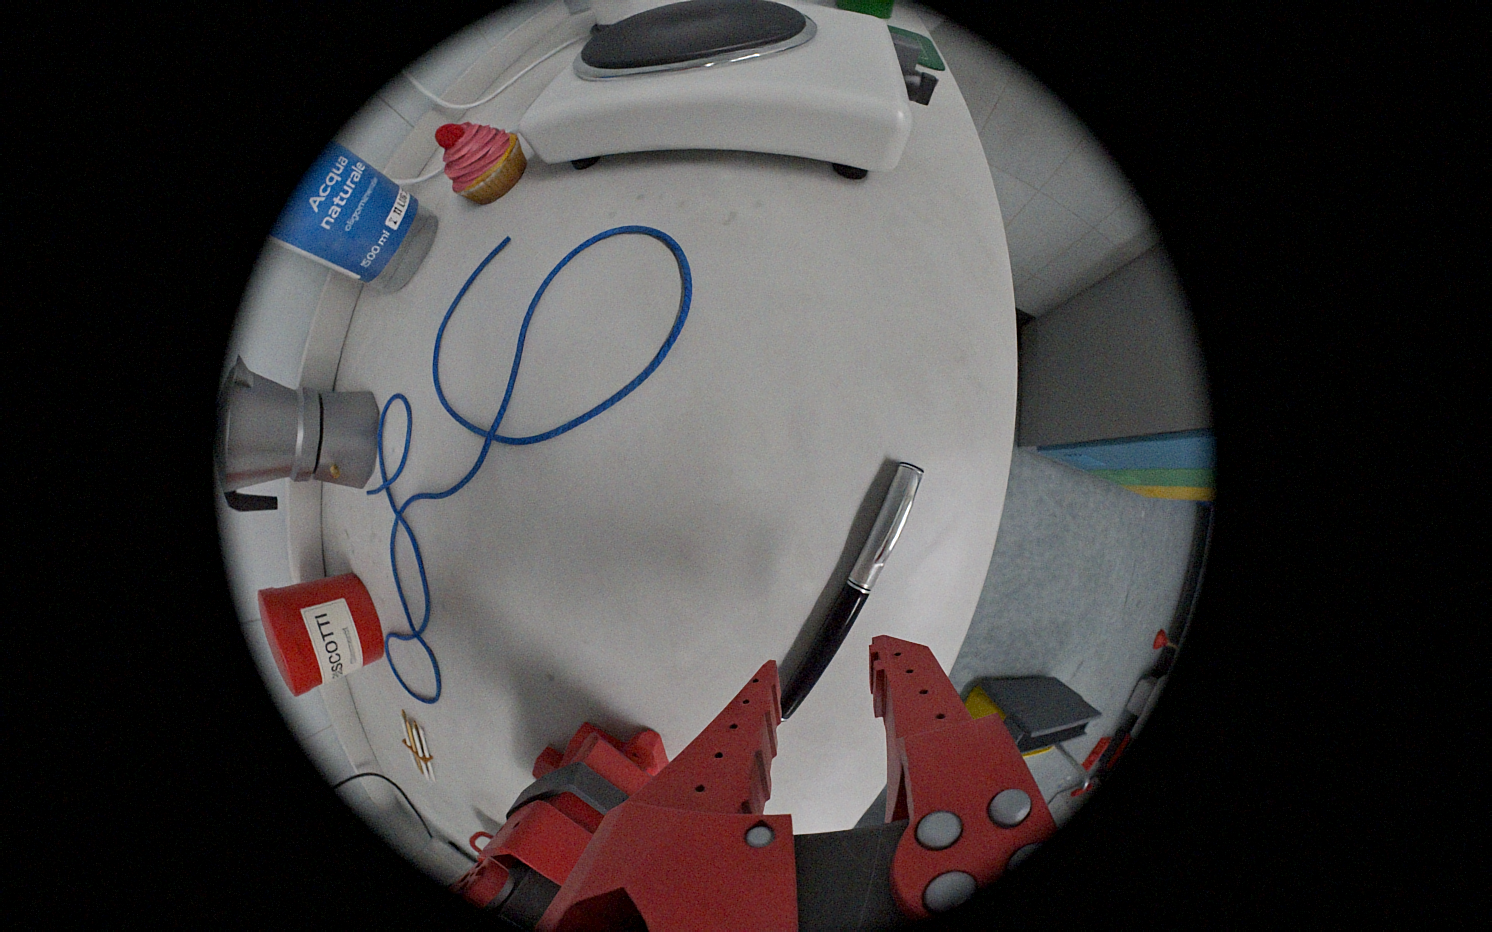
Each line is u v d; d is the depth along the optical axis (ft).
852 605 0.435
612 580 0.530
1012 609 2.955
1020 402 3.014
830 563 0.485
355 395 0.580
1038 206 1.359
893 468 0.475
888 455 0.477
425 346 0.613
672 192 0.534
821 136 0.382
